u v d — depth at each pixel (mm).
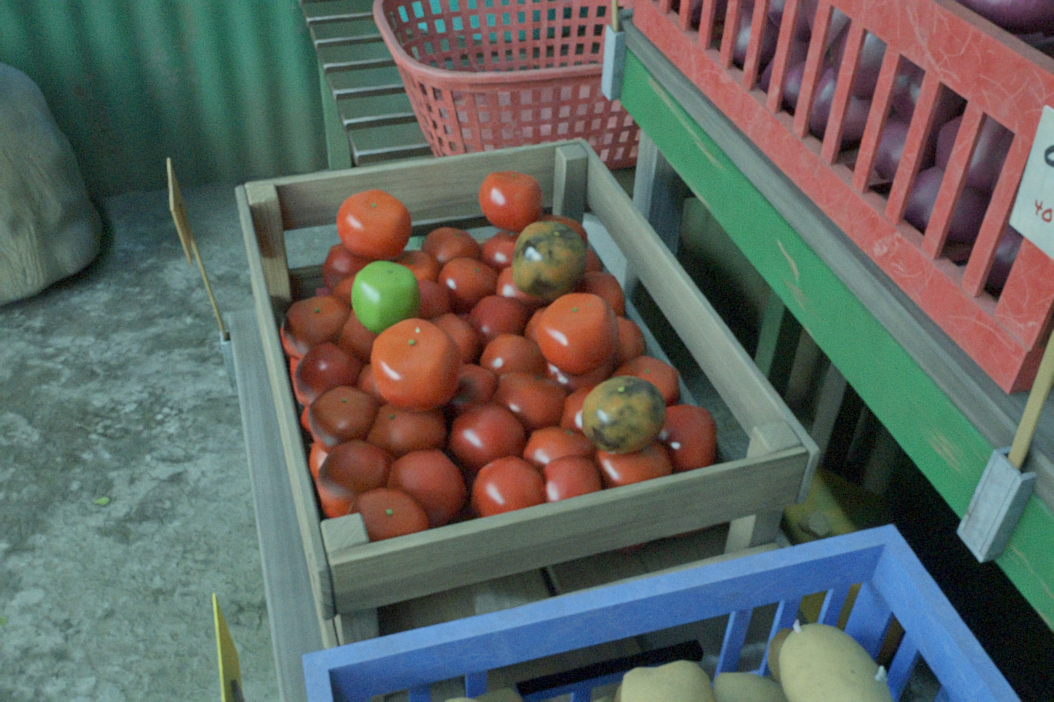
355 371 793
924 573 606
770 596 624
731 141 772
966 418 569
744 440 1490
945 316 587
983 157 576
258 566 1289
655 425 694
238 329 1017
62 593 1249
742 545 733
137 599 1246
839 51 666
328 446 750
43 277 1635
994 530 540
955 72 544
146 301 1702
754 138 757
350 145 1248
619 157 1220
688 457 742
